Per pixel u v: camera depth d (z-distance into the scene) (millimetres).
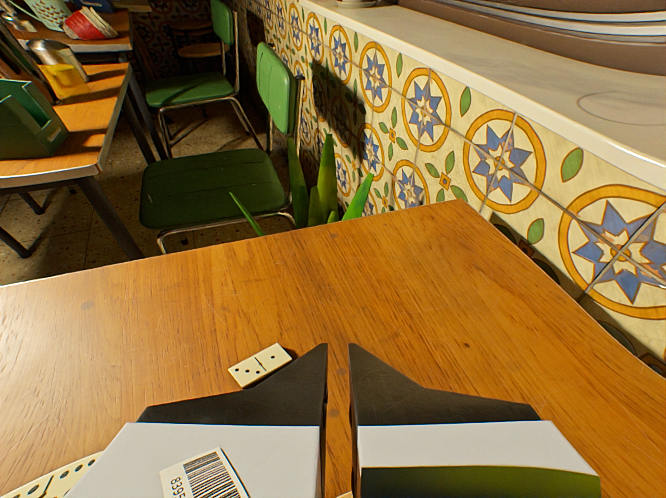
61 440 289
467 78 444
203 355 344
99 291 404
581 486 64
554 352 337
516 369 326
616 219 355
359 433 72
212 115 2473
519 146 450
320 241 460
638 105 352
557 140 394
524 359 333
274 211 1012
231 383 322
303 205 589
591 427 287
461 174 582
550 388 311
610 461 273
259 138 2201
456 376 323
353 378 102
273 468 64
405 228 476
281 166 1955
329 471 267
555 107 354
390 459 65
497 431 72
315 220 584
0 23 736
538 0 559
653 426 291
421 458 65
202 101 1636
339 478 263
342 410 303
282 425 78
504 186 499
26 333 363
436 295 392
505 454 66
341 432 289
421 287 401
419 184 719
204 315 378
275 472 63
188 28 2582
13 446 290
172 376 328
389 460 65
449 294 393
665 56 402
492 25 581
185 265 433
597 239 384
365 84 810
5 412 308
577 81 411
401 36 576
